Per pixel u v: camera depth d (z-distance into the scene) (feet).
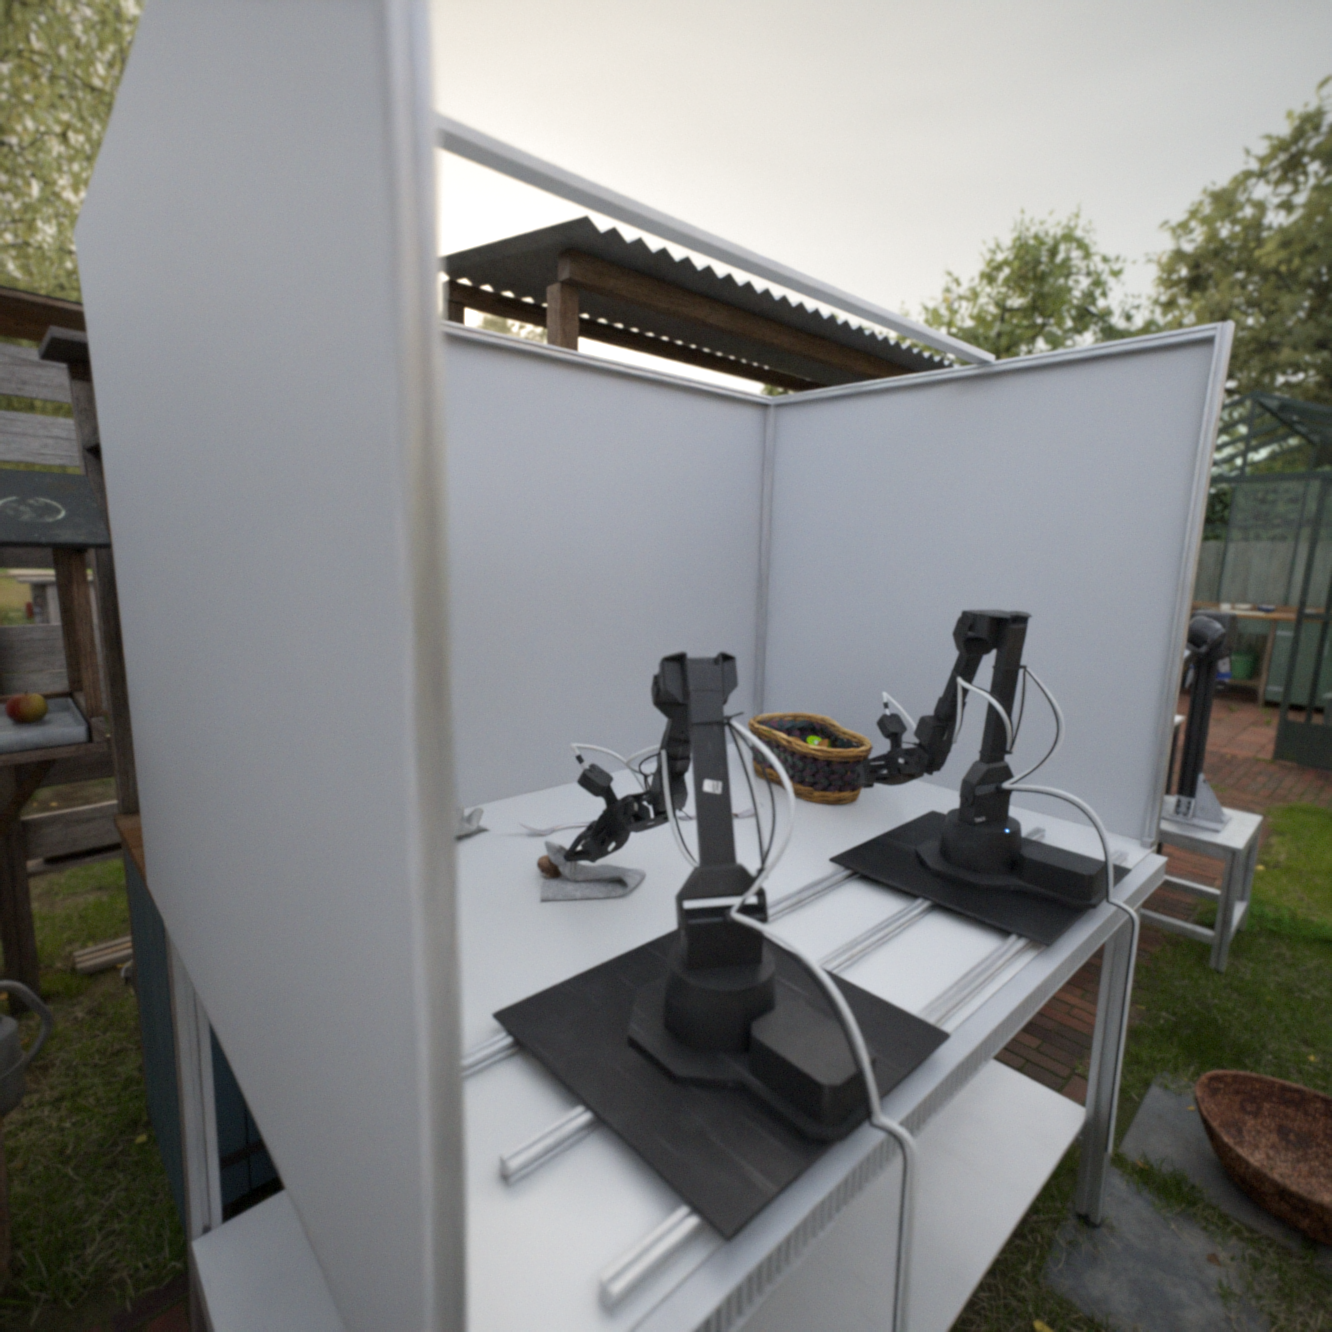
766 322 7.650
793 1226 2.092
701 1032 2.601
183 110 1.826
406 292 1.113
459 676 5.068
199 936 2.898
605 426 5.615
